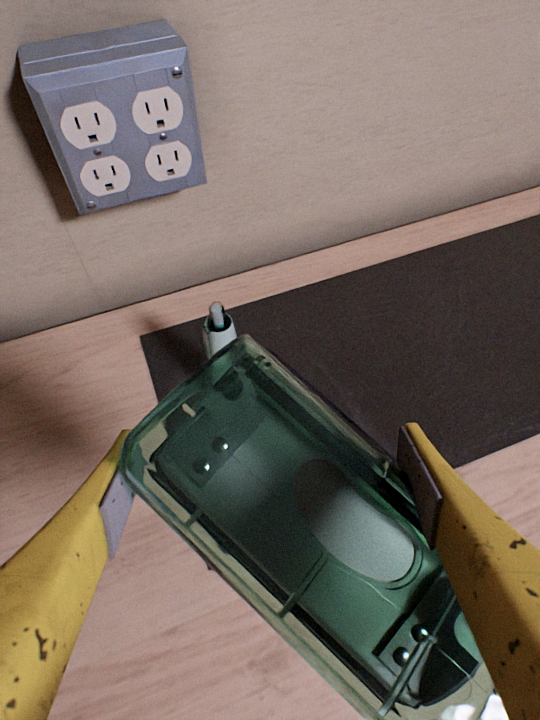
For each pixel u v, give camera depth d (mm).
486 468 401
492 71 473
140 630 338
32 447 417
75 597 81
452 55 443
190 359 464
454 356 462
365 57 413
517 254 538
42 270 459
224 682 320
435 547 100
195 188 451
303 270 531
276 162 462
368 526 129
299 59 394
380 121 470
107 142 332
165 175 367
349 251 546
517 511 381
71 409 437
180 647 332
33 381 454
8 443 419
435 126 499
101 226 445
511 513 380
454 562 89
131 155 346
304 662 326
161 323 492
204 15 345
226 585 354
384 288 512
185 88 324
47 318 506
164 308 503
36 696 67
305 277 525
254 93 402
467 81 471
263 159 454
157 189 375
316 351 467
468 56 450
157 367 459
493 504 384
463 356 462
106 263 479
